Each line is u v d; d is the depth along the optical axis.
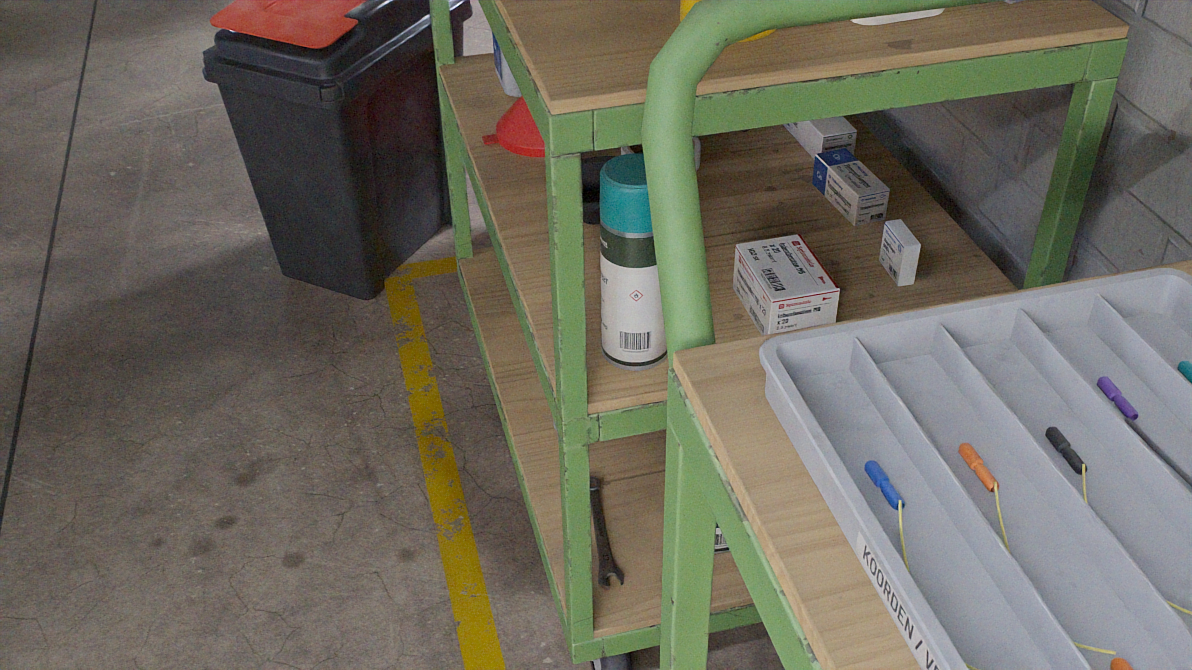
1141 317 0.631
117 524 1.700
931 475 0.529
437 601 1.582
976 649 0.464
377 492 1.743
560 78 0.923
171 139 2.605
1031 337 0.597
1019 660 0.460
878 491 0.533
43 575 1.627
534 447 1.521
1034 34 0.975
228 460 1.801
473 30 3.042
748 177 1.406
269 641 1.534
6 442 1.840
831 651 0.471
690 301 0.634
